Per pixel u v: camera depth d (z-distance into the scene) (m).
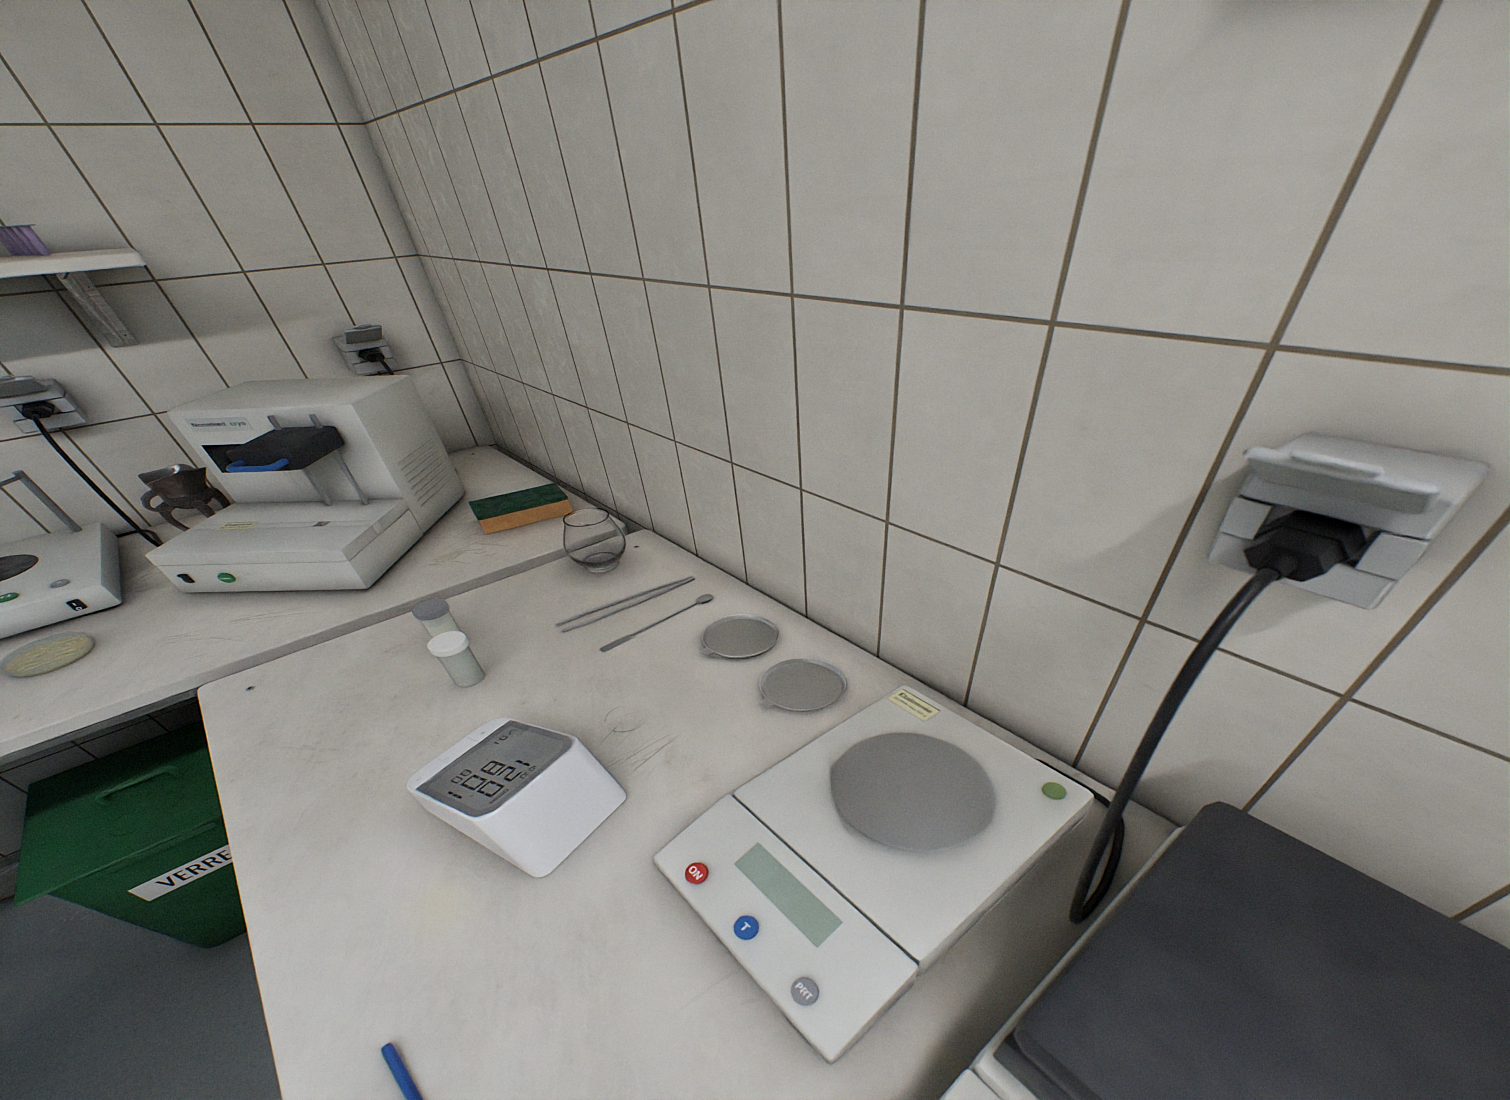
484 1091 0.416
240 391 1.031
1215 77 0.302
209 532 0.972
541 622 0.869
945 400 0.511
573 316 0.903
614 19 0.560
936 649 0.686
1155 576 0.456
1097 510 0.463
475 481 1.314
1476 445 0.302
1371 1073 0.290
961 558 0.589
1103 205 0.363
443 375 1.384
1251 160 0.308
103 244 0.993
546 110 0.701
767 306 0.605
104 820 1.099
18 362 1.001
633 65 0.572
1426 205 0.275
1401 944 0.336
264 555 0.911
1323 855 0.382
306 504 1.045
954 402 0.506
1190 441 0.393
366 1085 0.422
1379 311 0.303
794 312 0.583
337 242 1.162
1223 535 0.347
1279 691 0.433
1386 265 0.293
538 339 1.033
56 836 1.076
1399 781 0.406
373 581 0.964
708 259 0.632
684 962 0.479
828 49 0.433
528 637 0.841
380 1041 0.444
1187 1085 0.290
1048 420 0.455
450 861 0.562
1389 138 0.273
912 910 0.458
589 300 0.846
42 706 0.770
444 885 0.543
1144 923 0.352
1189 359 0.371
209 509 1.077
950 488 0.555
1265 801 0.486
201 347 1.123
